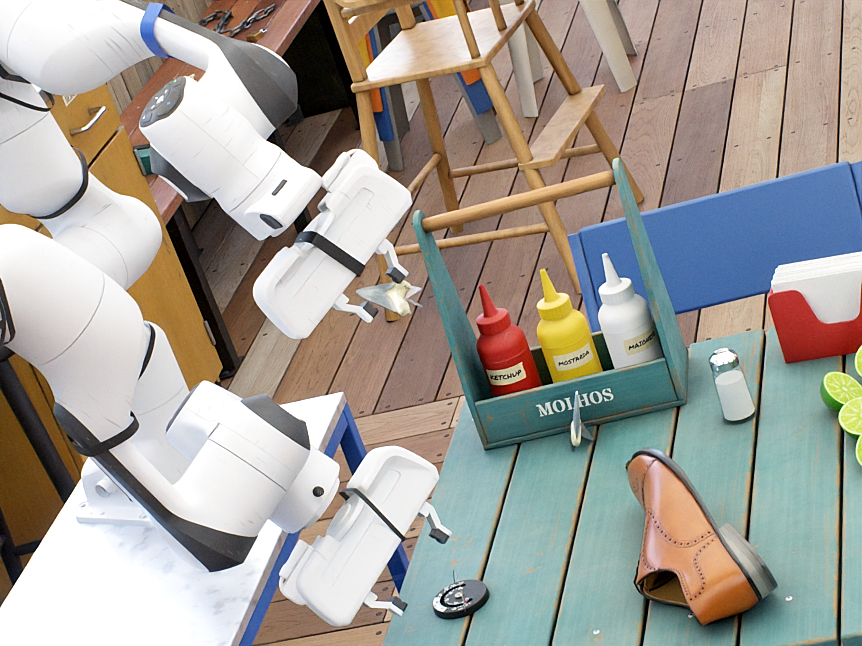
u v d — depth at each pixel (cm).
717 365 248.0
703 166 531.3
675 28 635.6
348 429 297.7
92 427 206.2
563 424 262.3
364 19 492.1
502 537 244.8
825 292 255.0
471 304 501.5
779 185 296.6
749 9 628.9
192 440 223.4
